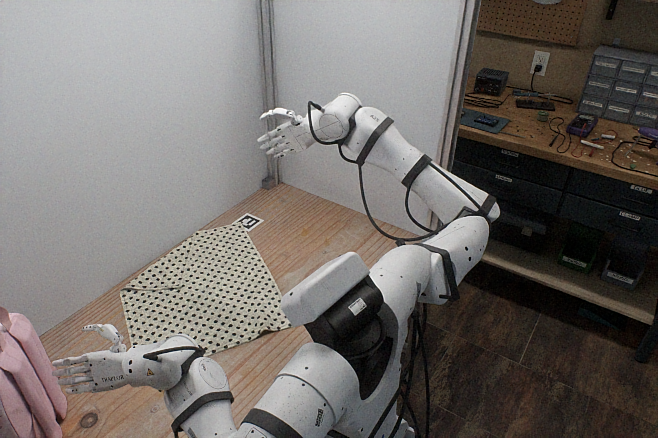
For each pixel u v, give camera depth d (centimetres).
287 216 186.9
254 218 185.6
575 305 256.9
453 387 216.4
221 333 140.6
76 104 125.5
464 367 224.9
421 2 138.3
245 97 176.5
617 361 228.7
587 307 255.4
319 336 70.4
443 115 146.4
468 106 235.3
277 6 166.0
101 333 100.1
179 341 97.0
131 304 149.1
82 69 123.8
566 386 217.5
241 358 134.2
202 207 177.2
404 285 81.1
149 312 146.6
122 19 128.1
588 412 207.5
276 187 203.0
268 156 197.5
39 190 125.1
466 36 131.8
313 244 173.7
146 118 144.6
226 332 140.9
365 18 150.1
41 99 118.0
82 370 100.3
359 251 171.0
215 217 185.0
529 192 216.3
